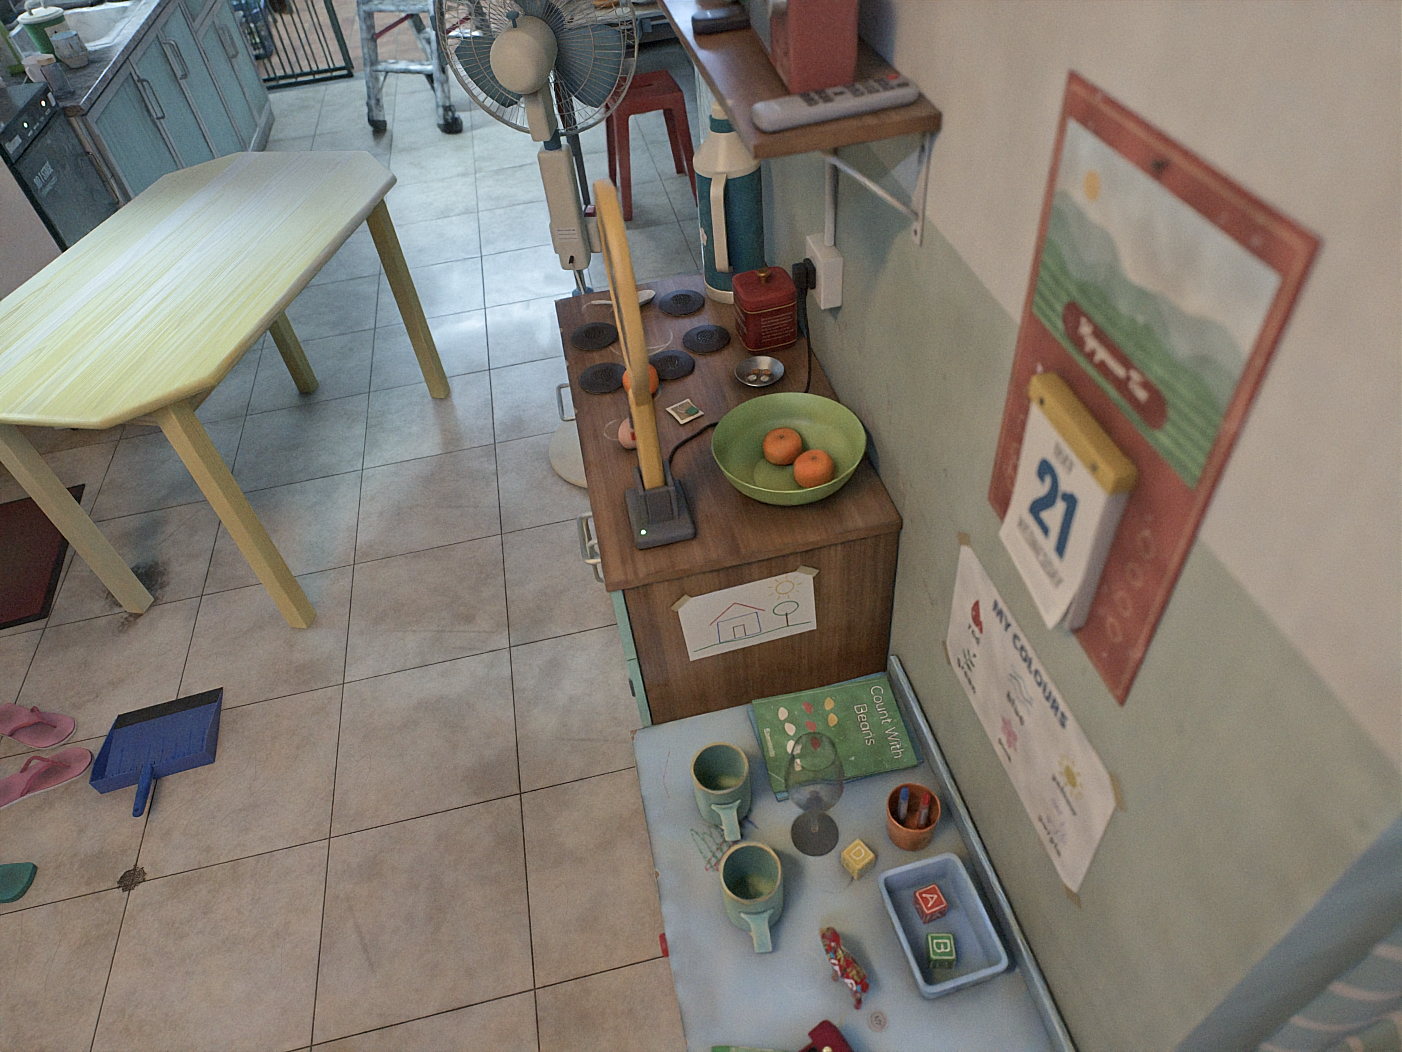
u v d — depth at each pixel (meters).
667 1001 1.621
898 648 1.503
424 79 5.119
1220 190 0.557
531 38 1.801
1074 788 0.945
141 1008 1.685
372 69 4.460
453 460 2.733
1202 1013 0.788
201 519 2.635
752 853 1.244
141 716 2.149
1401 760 0.516
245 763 2.041
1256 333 0.552
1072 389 0.778
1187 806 0.743
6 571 2.532
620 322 1.179
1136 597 0.747
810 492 1.288
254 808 1.959
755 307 1.576
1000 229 0.855
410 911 1.773
